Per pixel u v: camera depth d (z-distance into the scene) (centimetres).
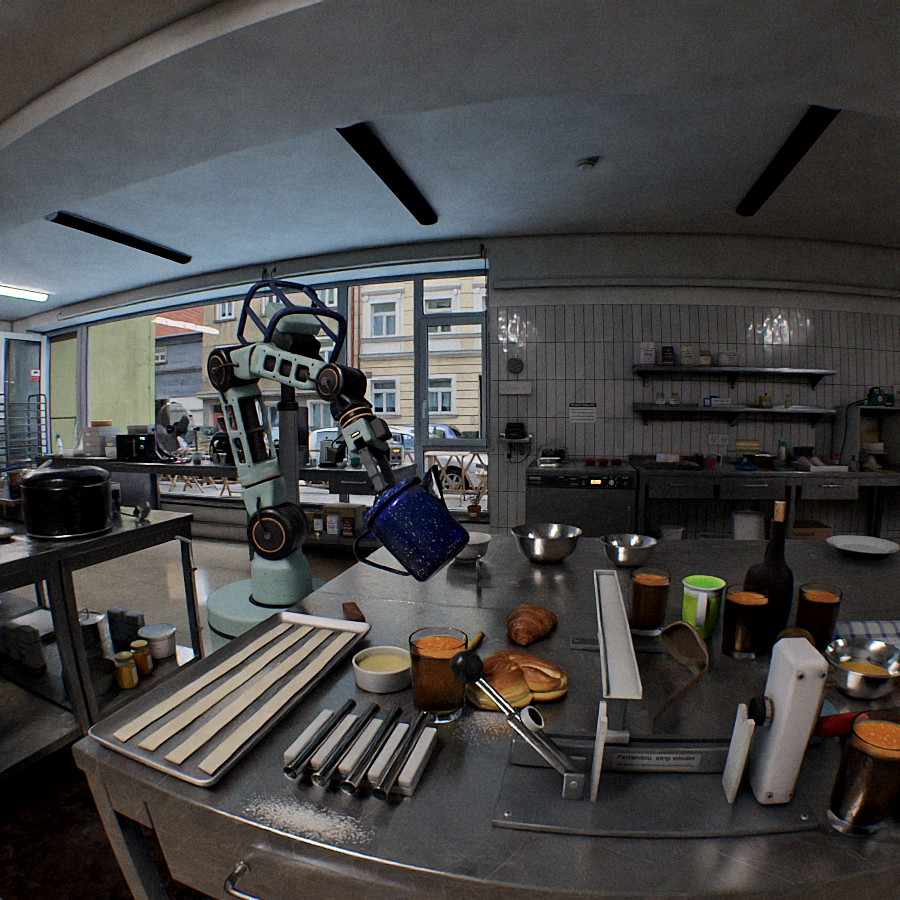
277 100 178.3
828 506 357.1
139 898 52.5
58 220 284.2
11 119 164.2
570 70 161.0
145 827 122.4
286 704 67.0
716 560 134.8
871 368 339.4
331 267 446.0
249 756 54.6
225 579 381.8
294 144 246.8
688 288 375.9
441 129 238.6
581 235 394.0
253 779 50.3
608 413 399.6
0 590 119.9
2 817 106.4
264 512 116.6
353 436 90.5
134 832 53.1
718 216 329.6
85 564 153.9
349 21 134.3
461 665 48.8
